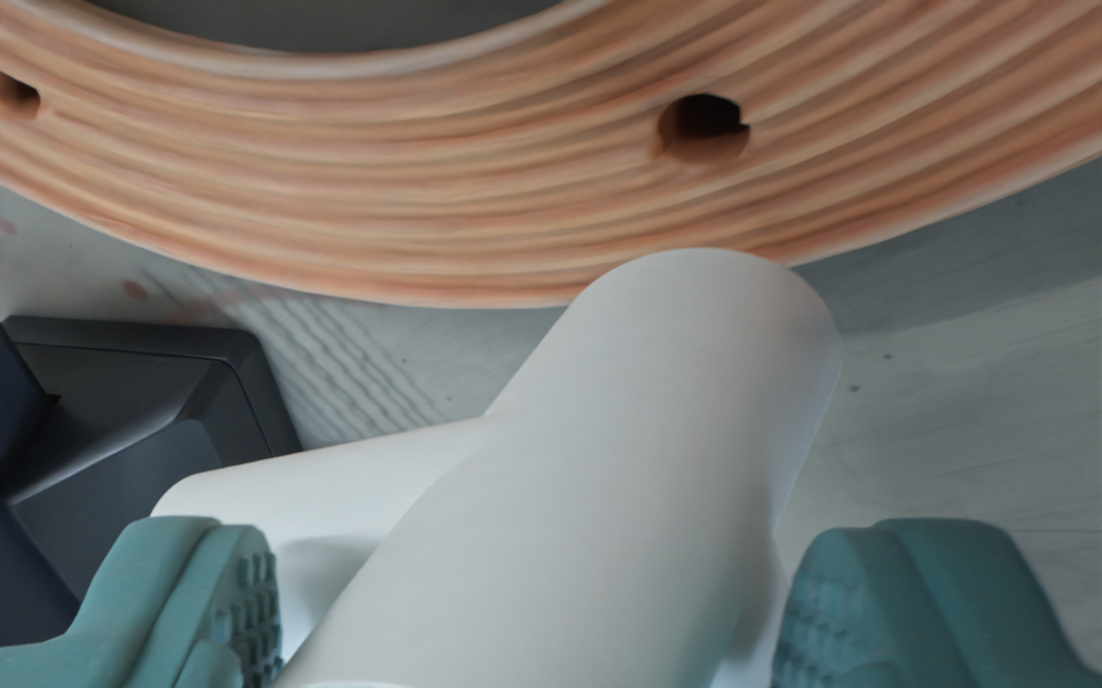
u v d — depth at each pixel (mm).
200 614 82
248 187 179
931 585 73
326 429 265
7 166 207
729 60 126
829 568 83
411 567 88
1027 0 108
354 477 110
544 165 151
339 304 225
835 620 81
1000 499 187
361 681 77
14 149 201
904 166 126
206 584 85
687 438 97
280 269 195
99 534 261
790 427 107
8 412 248
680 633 85
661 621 84
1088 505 179
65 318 275
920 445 185
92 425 248
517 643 78
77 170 198
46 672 76
